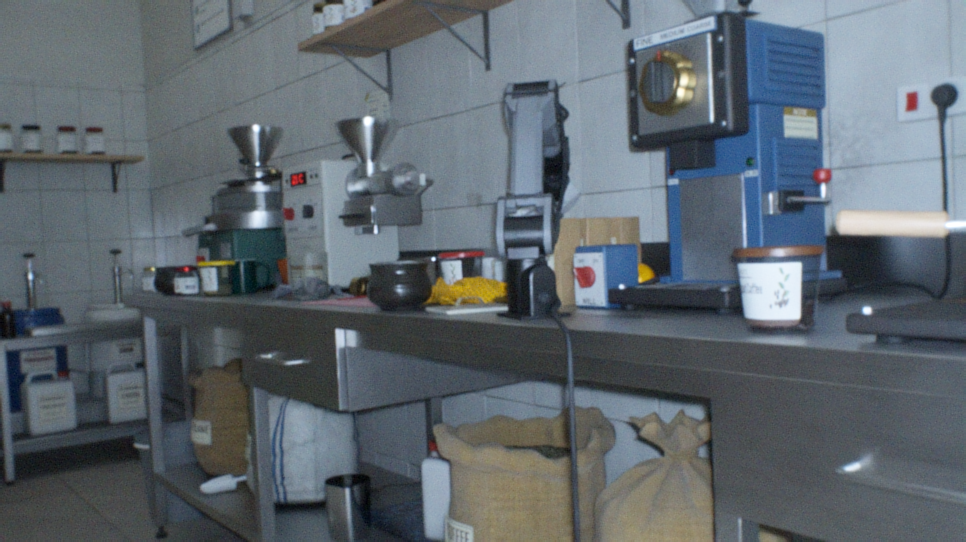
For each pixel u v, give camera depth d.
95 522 3.047
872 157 1.433
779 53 1.286
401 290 1.530
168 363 4.497
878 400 0.826
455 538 1.606
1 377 3.577
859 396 0.841
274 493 2.357
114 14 4.442
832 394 0.864
